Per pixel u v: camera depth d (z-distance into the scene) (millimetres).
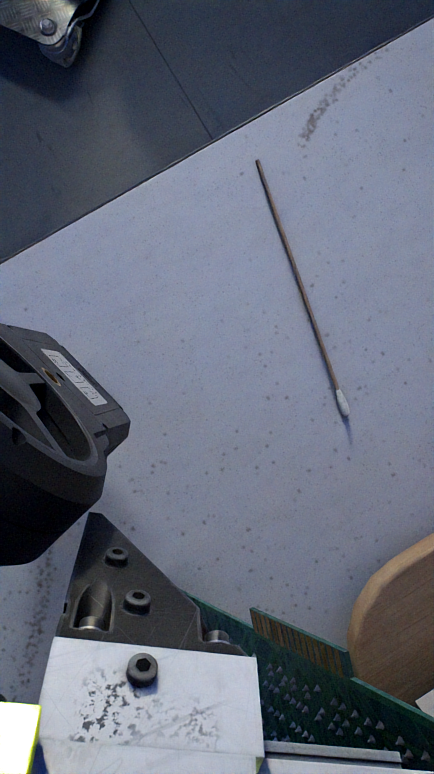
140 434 331
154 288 334
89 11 1148
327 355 335
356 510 336
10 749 93
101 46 1147
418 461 339
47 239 332
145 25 1153
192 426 333
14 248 1124
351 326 340
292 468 335
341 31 1173
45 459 144
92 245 333
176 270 335
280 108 342
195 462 332
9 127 1132
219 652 130
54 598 325
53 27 1019
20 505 142
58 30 1020
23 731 96
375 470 337
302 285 336
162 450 331
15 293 330
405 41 347
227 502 332
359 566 335
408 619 301
